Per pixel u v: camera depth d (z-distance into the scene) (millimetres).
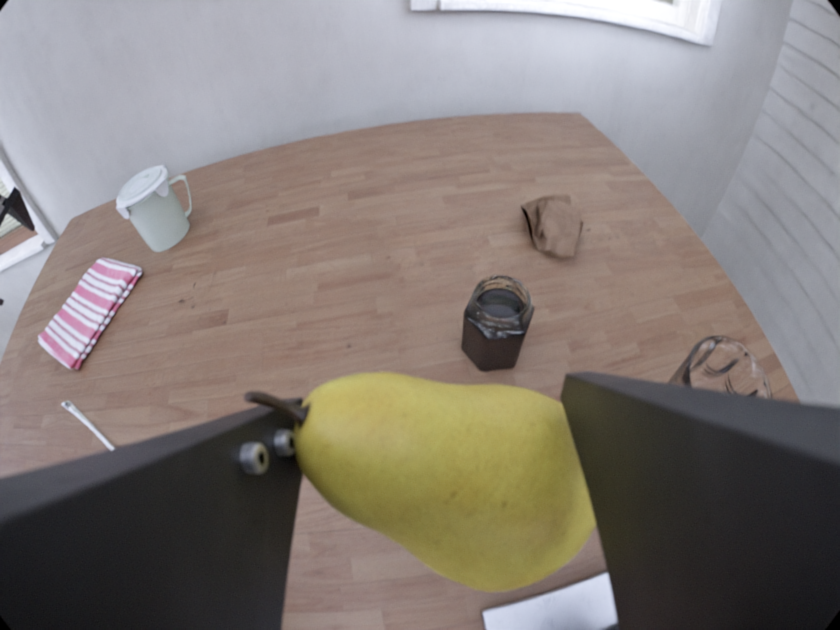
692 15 705
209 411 410
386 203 622
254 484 65
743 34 694
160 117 791
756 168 1078
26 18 364
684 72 858
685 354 416
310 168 714
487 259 531
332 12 692
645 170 1197
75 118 681
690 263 510
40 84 542
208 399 420
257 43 713
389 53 806
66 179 816
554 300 481
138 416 405
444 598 284
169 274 562
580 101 964
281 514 73
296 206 638
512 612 258
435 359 440
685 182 1254
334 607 280
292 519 77
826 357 837
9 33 360
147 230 554
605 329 449
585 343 439
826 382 836
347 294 507
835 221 727
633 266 511
